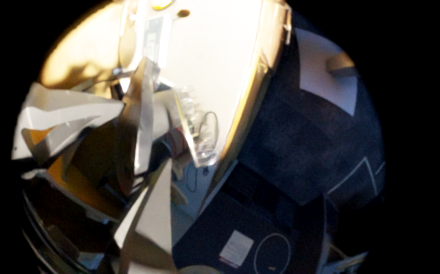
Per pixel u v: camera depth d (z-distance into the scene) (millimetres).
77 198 174
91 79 145
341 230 302
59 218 174
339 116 245
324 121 385
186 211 801
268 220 808
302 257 448
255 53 72
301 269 354
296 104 497
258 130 868
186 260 607
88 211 262
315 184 694
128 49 101
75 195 167
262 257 626
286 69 367
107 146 378
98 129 297
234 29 51
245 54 78
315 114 421
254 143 979
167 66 149
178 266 571
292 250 627
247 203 895
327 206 503
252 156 1086
